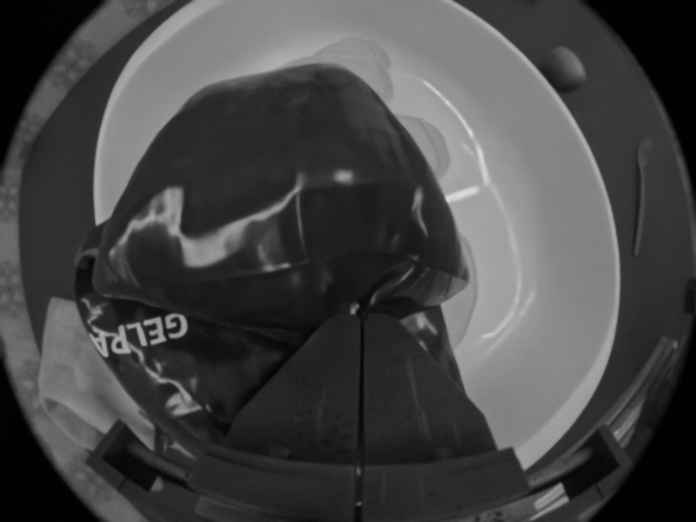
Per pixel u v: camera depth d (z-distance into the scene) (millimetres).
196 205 64
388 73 124
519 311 140
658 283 150
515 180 131
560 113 81
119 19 108
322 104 82
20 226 148
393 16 101
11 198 127
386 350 81
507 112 110
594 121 144
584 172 85
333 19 114
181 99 116
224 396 90
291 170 74
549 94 80
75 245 149
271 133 74
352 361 76
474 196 140
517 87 93
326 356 79
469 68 107
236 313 76
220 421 83
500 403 112
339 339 89
